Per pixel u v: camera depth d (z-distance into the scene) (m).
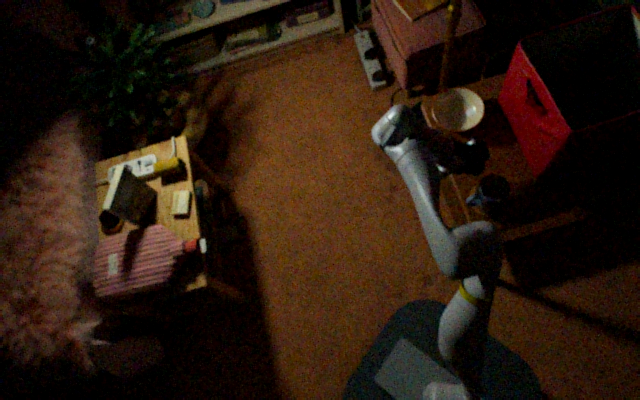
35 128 1.429
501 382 1.267
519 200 1.227
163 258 1.352
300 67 2.148
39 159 1.393
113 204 1.299
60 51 1.483
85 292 1.412
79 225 1.458
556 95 1.282
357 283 1.734
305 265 1.794
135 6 1.948
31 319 1.210
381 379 1.312
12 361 1.199
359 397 1.314
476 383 0.914
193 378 1.708
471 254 0.763
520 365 1.274
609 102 1.242
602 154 1.171
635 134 1.100
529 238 1.688
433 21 1.666
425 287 1.687
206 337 1.756
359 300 1.710
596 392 1.477
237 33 2.154
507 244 1.693
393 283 1.712
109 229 1.464
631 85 1.141
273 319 1.738
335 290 1.739
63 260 1.295
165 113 1.614
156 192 1.509
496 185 1.214
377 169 1.891
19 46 1.535
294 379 1.647
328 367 1.642
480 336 0.855
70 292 1.286
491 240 0.777
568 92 1.288
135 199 1.399
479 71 1.978
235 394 1.662
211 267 1.700
